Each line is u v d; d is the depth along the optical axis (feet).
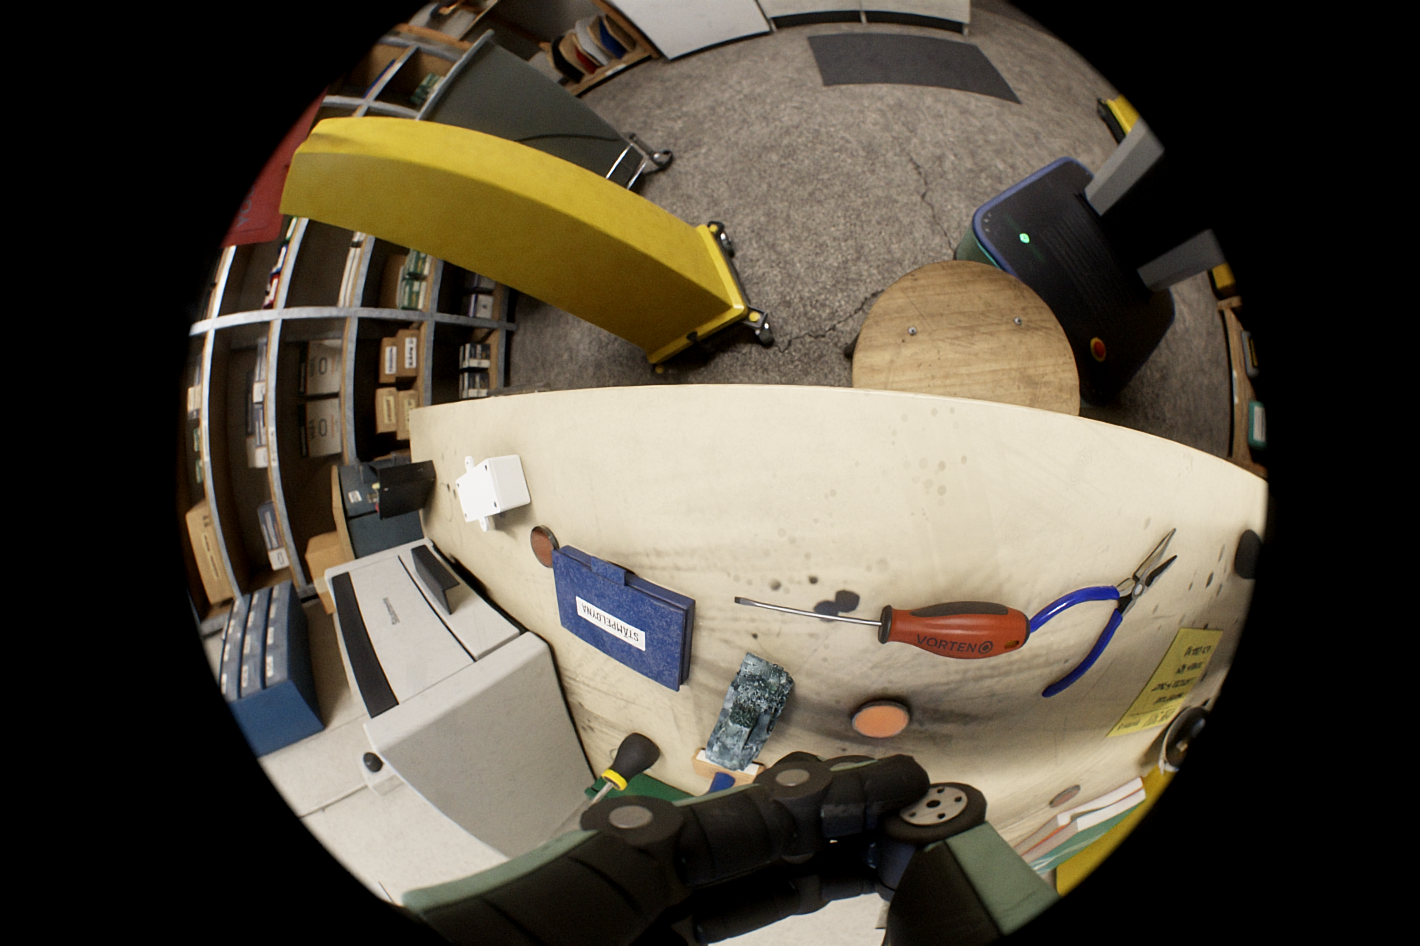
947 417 0.372
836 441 0.442
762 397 0.477
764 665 0.532
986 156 1.492
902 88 1.558
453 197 0.695
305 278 1.370
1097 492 0.270
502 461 0.698
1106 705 0.221
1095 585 0.273
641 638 0.592
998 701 0.362
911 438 0.398
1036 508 0.326
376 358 2.857
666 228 1.873
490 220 0.912
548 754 0.793
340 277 2.007
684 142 2.750
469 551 1.041
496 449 0.811
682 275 1.855
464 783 0.448
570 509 0.696
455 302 3.874
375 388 3.182
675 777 0.773
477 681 0.608
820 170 2.285
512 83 0.952
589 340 3.724
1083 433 0.275
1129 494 0.234
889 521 0.426
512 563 0.875
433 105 0.625
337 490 1.223
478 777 0.501
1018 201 1.071
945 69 1.139
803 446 0.463
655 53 2.367
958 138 1.556
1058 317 1.169
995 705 0.364
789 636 0.520
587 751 1.002
